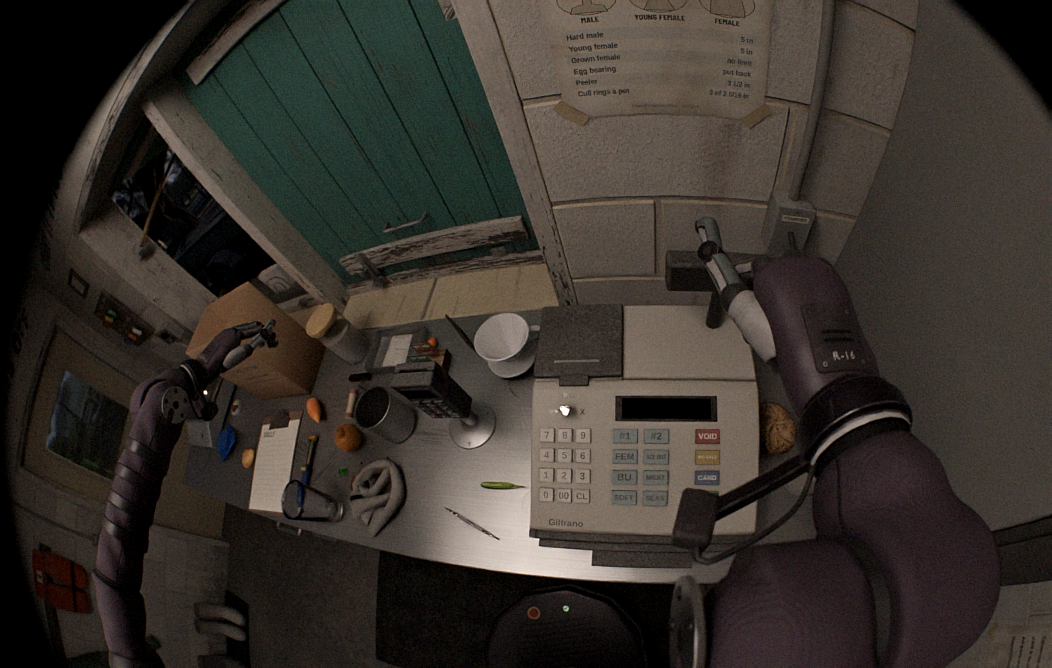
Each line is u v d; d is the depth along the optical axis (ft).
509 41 0.915
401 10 0.871
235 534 6.138
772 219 1.600
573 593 4.007
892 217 1.154
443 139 1.848
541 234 2.080
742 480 1.631
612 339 1.860
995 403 0.679
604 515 1.739
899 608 0.226
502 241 2.749
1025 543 0.445
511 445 2.442
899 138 0.849
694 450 1.685
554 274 2.434
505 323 2.438
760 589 0.293
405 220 2.540
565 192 1.760
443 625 4.839
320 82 1.190
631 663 3.584
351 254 2.853
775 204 1.513
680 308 1.882
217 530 6.058
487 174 2.163
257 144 1.456
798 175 1.314
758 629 0.261
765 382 2.293
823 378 0.509
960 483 0.871
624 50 0.943
